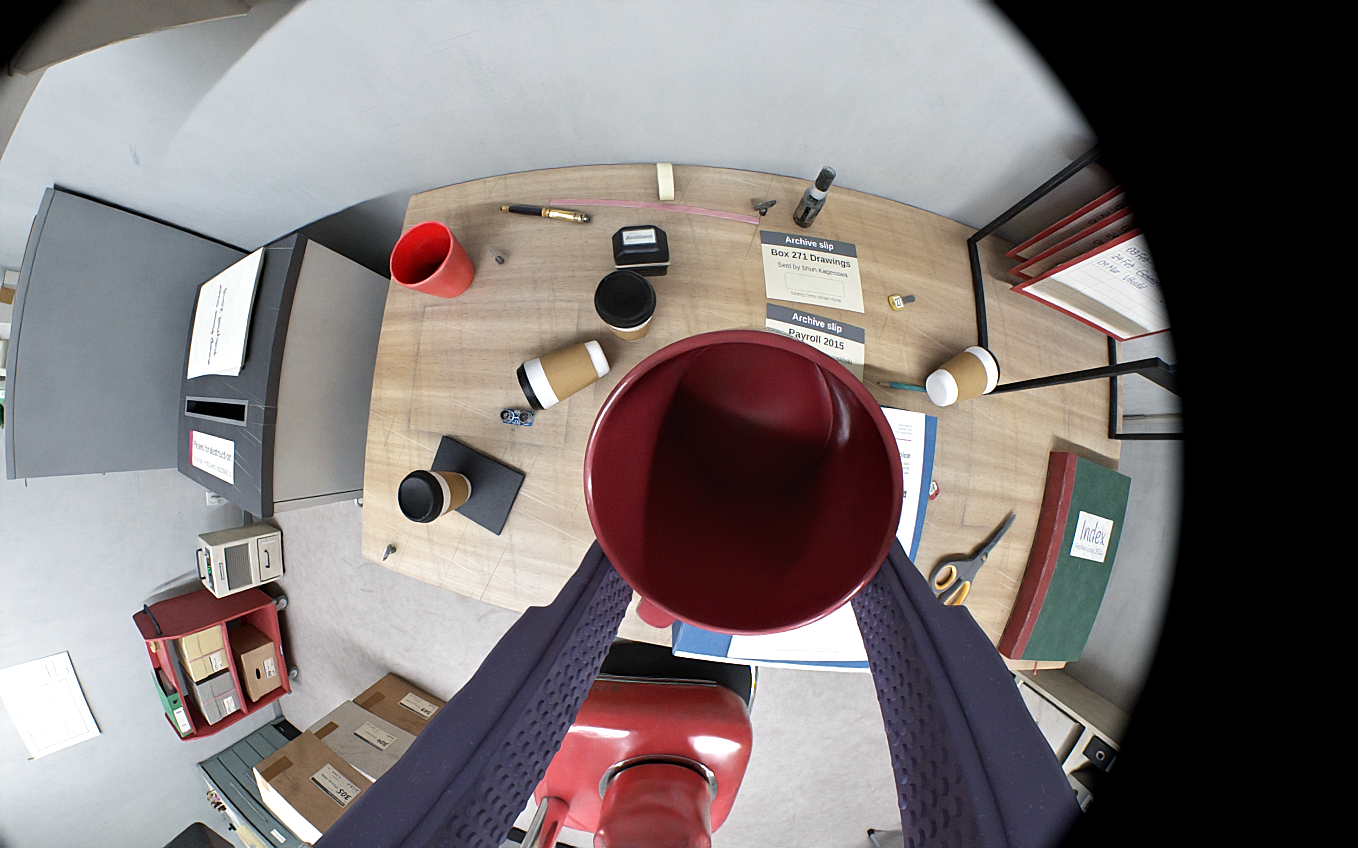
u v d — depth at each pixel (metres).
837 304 0.336
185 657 1.254
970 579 0.258
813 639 0.303
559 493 0.485
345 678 1.777
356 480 0.684
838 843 0.812
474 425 0.523
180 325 0.617
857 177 0.285
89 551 0.984
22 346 0.271
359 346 0.630
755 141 0.309
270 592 1.997
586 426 0.468
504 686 0.065
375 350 0.673
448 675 1.495
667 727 0.371
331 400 0.591
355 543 1.636
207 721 1.310
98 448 0.469
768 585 0.093
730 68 0.212
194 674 1.252
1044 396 0.199
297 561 1.836
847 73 0.154
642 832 0.275
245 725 1.838
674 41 0.200
